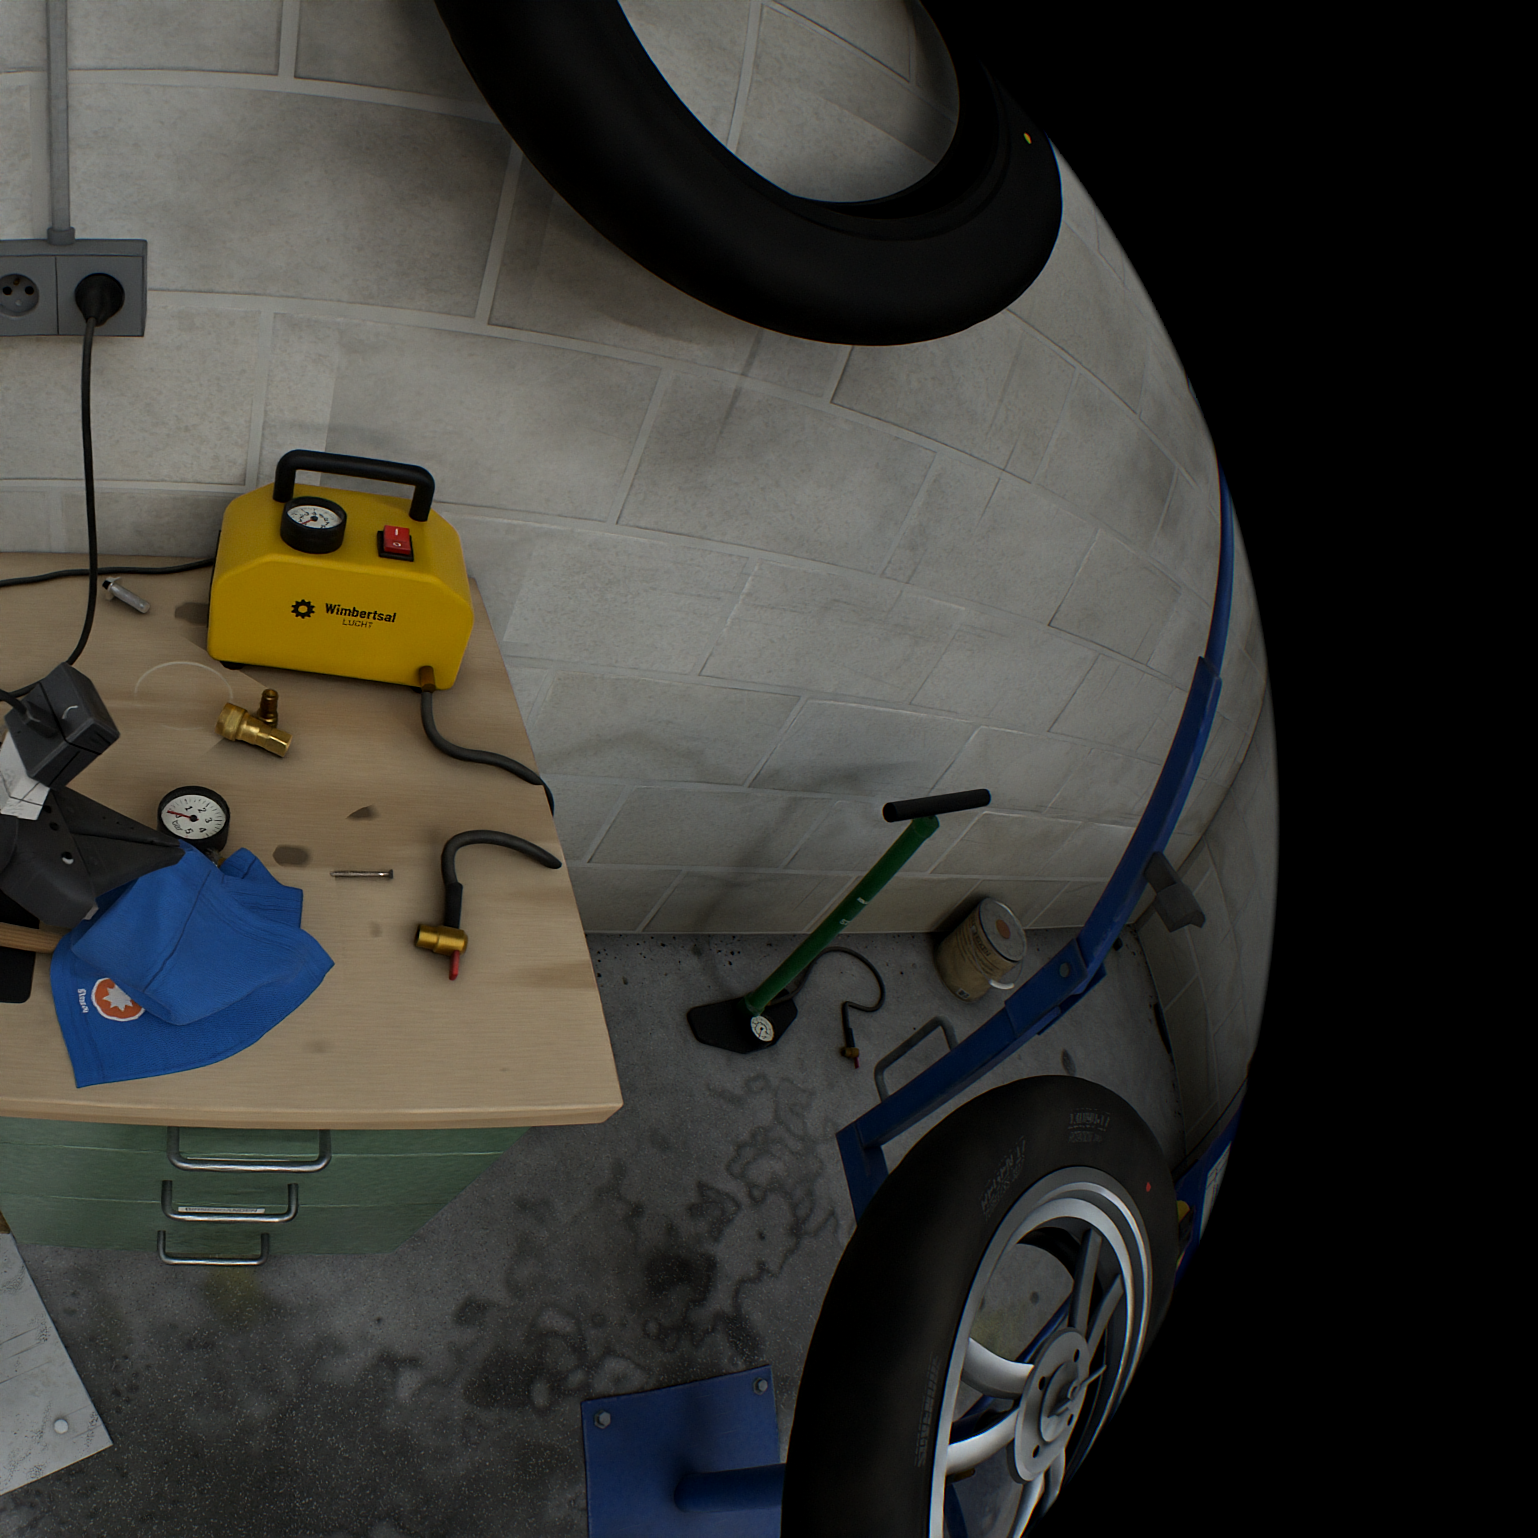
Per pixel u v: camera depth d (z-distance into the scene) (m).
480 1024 0.605
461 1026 0.605
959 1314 0.419
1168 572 0.716
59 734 0.404
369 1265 1.152
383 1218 0.920
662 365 0.724
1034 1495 0.286
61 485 0.880
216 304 0.725
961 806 0.928
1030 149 0.284
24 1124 0.703
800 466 0.780
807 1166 1.209
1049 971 0.513
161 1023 0.601
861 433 0.733
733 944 1.485
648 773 1.173
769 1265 1.112
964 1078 0.611
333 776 0.747
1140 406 0.542
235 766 0.751
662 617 0.962
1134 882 0.418
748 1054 1.344
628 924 1.479
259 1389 1.046
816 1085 1.300
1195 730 0.335
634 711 1.082
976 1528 0.689
